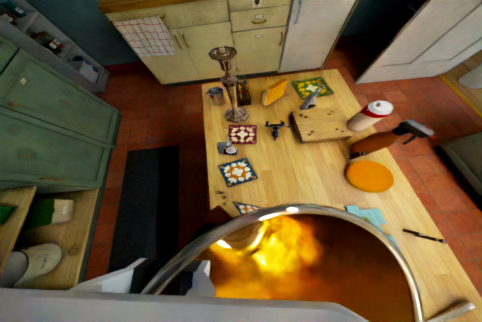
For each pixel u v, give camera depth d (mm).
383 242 125
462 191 1250
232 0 1138
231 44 1459
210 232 97
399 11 1749
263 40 1451
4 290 68
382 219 478
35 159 977
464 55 1487
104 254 1232
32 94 1023
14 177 870
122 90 2007
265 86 756
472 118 1510
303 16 1290
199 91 1907
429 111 1575
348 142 605
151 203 1370
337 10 1270
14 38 1317
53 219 1132
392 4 1674
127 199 1399
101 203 1405
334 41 1563
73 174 1171
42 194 1355
